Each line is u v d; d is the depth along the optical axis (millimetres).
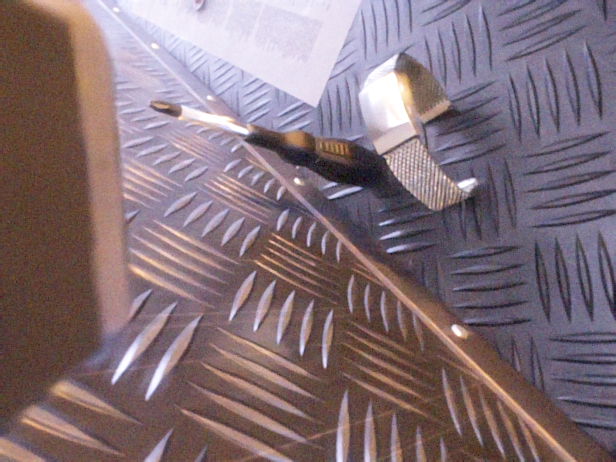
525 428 190
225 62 445
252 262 200
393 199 292
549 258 224
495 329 239
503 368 222
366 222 305
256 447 117
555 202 224
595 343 207
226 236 210
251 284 184
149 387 117
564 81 226
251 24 420
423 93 271
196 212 216
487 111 253
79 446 96
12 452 89
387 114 221
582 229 215
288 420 130
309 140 252
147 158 243
